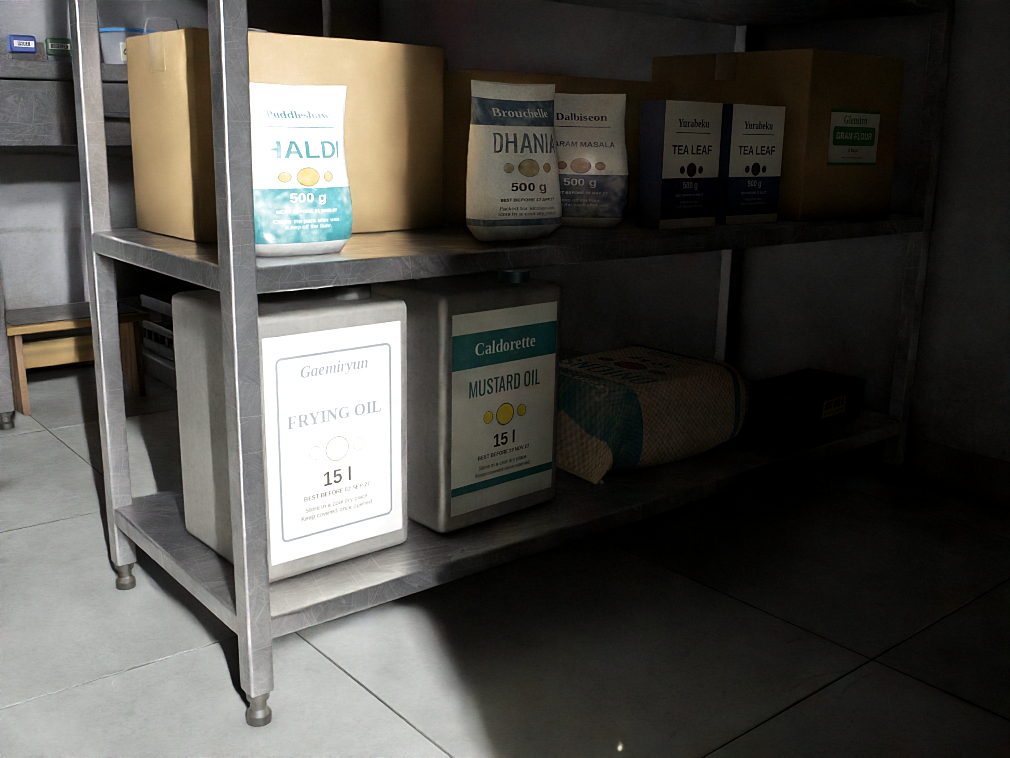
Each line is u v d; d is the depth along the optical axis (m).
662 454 1.764
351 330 1.287
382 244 1.336
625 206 1.610
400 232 1.493
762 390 2.014
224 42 1.024
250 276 1.095
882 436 2.045
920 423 2.090
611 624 1.495
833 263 2.198
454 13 3.095
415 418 1.450
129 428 2.406
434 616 1.510
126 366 2.729
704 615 1.527
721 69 1.886
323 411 1.283
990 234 1.922
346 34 3.349
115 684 1.305
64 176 2.874
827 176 1.827
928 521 1.915
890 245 2.087
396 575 1.322
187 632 1.445
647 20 2.507
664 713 1.266
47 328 2.487
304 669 1.354
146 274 3.084
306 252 1.208
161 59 1.322
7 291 2.837
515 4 2.875
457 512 1.456
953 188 1.965
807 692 1.318
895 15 1.977
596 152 1.580
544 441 1.550
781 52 1.779
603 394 1.729
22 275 2.855
